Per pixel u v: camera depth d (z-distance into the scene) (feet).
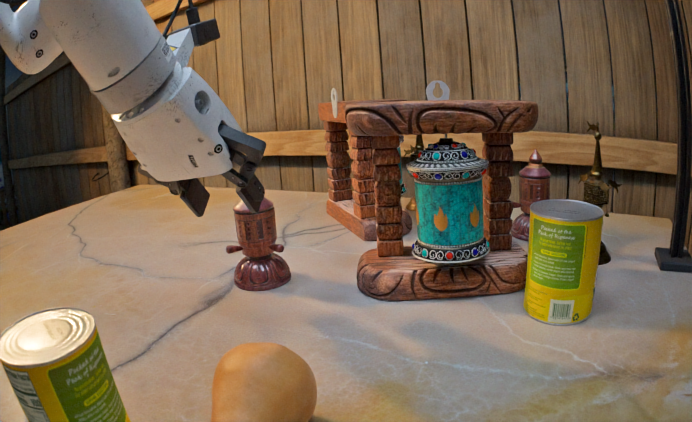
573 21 2.946
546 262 1.234
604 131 3.074
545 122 3.323
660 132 2.798
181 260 2.078
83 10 0.804
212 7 4.700
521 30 3.202
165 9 4.944
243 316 1.494
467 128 1.377
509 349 1.166
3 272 1.974
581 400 0.887
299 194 3.326
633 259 1.639
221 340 1.337
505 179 1.584
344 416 0.968
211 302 1.611
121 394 1.032
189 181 1.529
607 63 2.900
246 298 1.635
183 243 2.342
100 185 6.880
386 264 1.613
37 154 8.378
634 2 2.587
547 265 1.233
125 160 6.012
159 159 1.286
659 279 1.411
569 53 3.050
